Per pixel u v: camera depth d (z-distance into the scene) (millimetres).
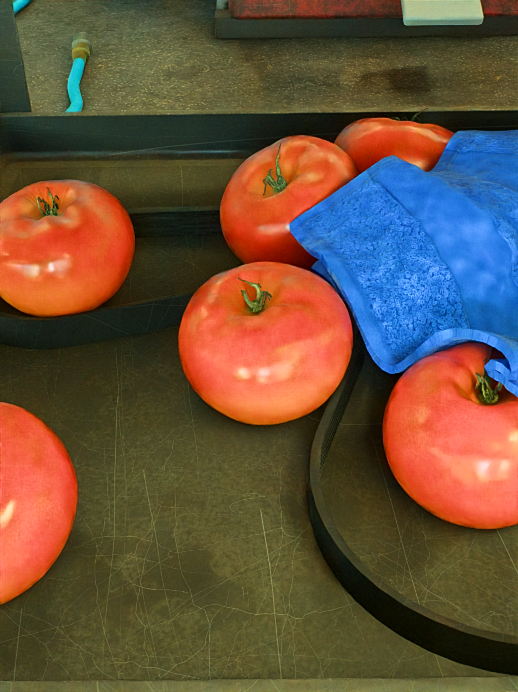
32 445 369
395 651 368
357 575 377
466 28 1256
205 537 415
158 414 479
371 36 1263
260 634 375
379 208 491
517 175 523
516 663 354
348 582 387
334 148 547
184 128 692
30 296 498
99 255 500
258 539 413
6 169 693
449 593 390
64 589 394
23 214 513
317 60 1202
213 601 388
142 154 704
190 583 395
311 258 537
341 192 516
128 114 685
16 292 499
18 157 704
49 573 400
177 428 470
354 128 579
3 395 492
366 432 466
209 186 668
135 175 682
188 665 364
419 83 1140
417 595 389
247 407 429
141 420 475
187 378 452
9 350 522
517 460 365
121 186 669
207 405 484
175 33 1285
